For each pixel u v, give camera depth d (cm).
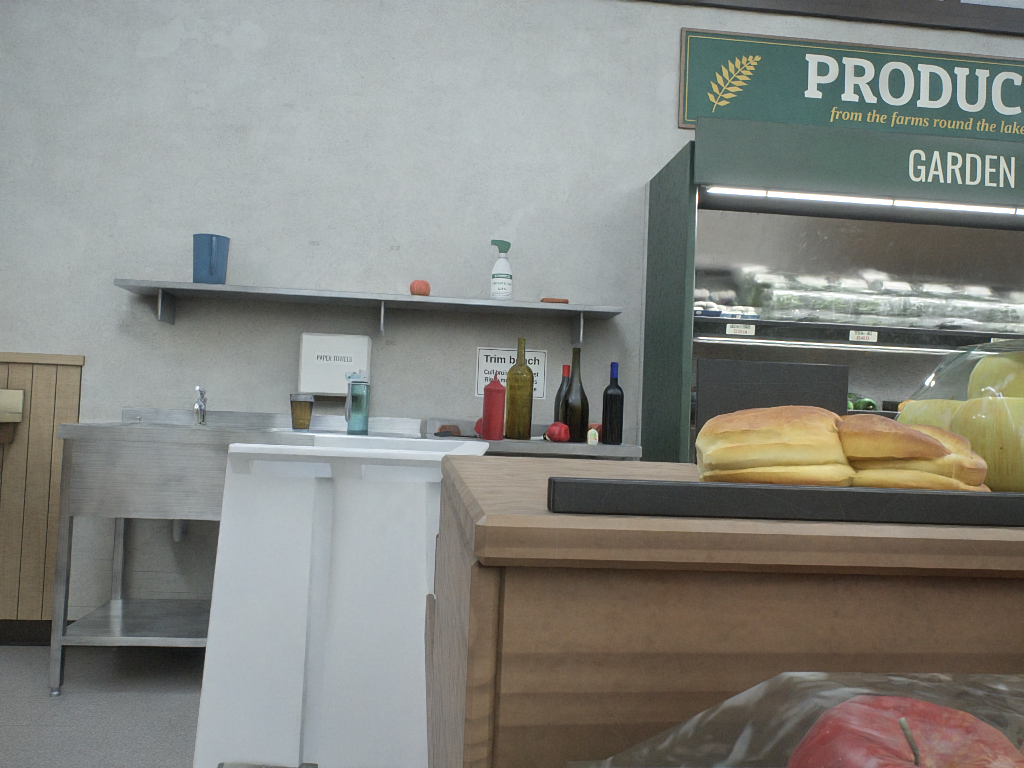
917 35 381.7
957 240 356.6
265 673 175.9
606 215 363.9
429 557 179.8
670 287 321.1
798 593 35.4
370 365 347.4
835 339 323.0
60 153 341.2
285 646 176.3
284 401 347.1
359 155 353.7
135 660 320.2
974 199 308.3
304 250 350.0
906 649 35.9
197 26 348.6
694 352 358.3
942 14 381.2
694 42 369.3
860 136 304.5
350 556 177.6
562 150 362.8
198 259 326.9
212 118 347.9
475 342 356.1
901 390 367.4
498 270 340.9
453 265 356.3
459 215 357.2
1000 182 309.5
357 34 355.3
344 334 350.6
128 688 288.8
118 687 289.4
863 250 355.0
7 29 340.7
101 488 279.5
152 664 316.2
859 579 35.7
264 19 351.5
